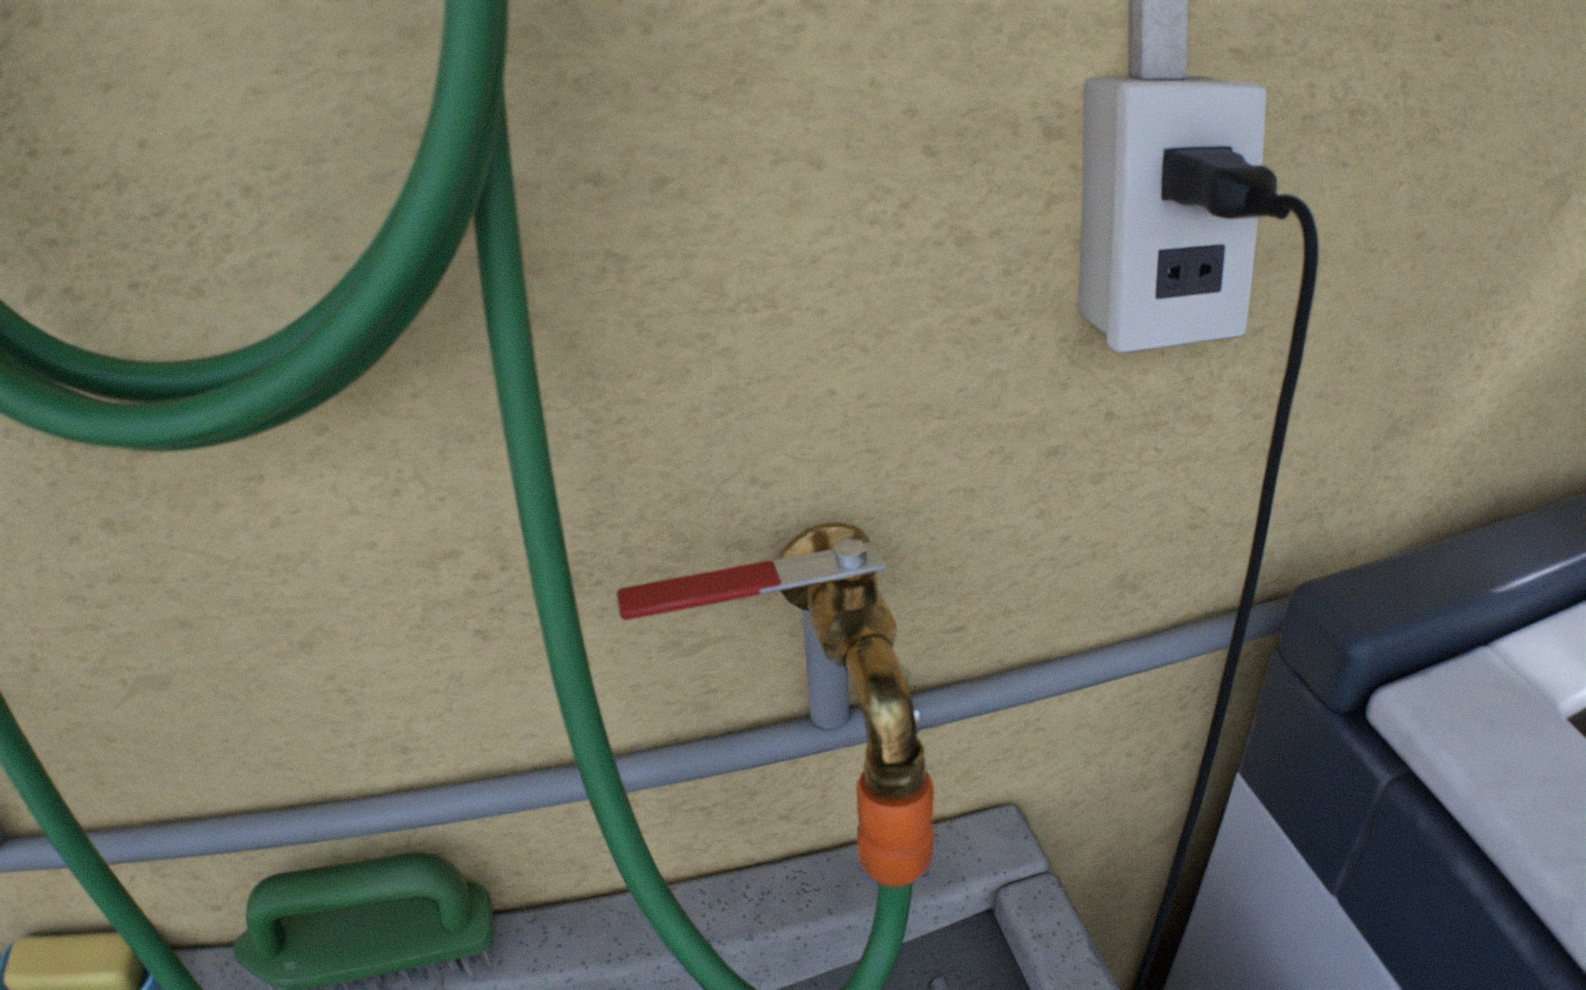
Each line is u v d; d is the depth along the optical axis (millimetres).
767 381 448
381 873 486
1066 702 597
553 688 501
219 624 437
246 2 316
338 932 503
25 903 489
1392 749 461
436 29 342
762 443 462
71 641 419
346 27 332
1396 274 505
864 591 413
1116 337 432
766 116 391
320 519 426
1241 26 414
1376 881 454
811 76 387
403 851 533
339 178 359
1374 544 607
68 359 314
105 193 332
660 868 585
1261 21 415
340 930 505
